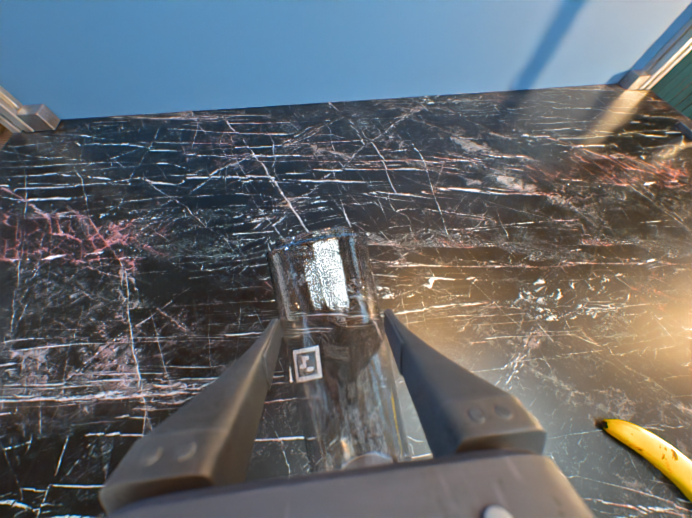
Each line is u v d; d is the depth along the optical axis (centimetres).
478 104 62.8
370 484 5.4
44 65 45.6
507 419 7.3
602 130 59.5
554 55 60.5
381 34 50.5
